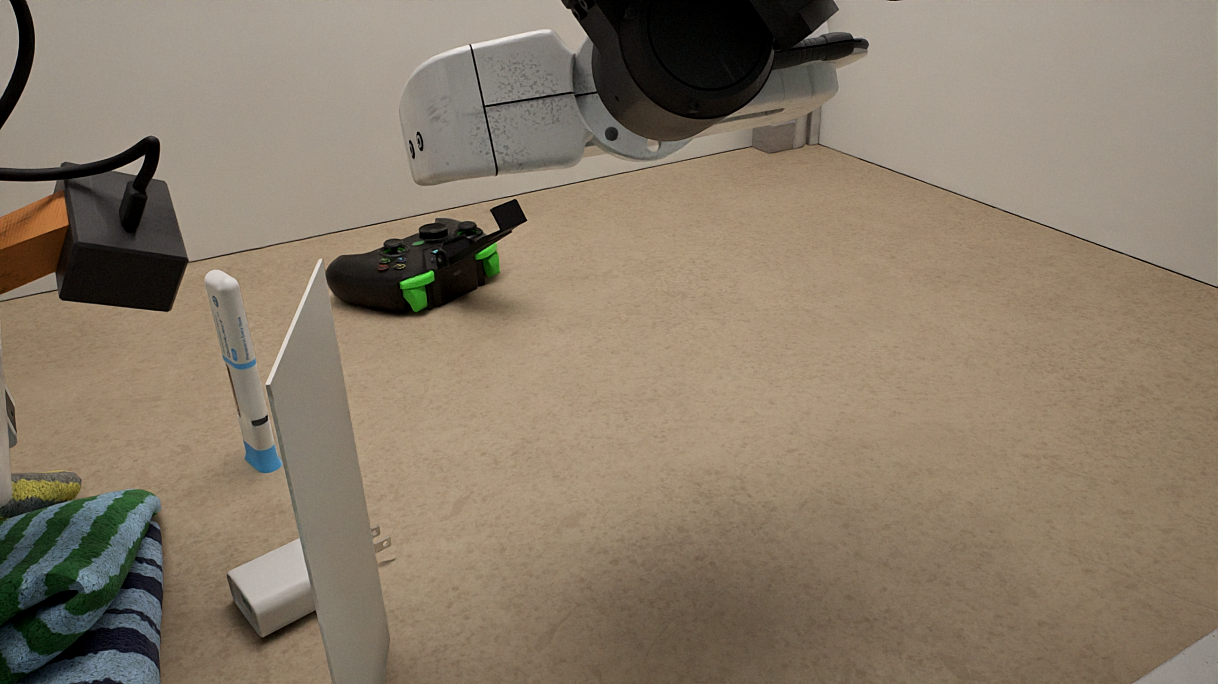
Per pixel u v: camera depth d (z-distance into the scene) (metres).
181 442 0.646
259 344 0.768
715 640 0.478
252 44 0.871
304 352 0.344
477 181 1.041
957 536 0.544
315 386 0.358
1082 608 0.492
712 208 1.021
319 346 0.369
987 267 0.871
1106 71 0.861
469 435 0.646
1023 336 0.753
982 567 0.521
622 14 0.328
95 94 0.824
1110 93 0.863
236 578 0.491
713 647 0.474
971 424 0.644
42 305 0.842
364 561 0.430
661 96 0.329
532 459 0.619
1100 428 0.637
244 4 0.854
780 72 0.414
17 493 0.527
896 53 1.069
